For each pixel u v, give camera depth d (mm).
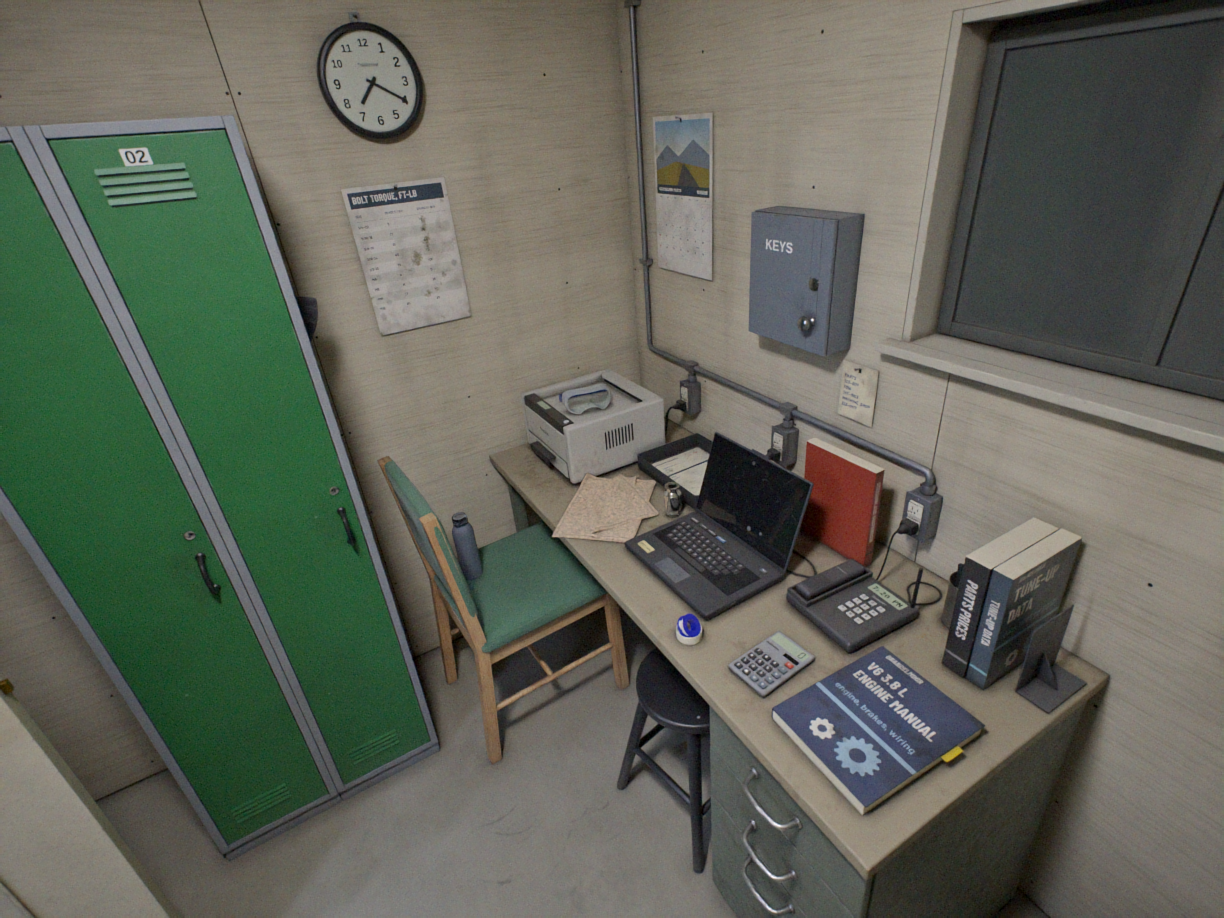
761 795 1203
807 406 1674
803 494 1426
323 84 1554
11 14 1301
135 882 1287
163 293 1214
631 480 1914
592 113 1948
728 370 1923
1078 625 1224
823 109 1362
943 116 1152
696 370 2029
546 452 2027
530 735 2049
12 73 1329
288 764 1750
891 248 1319
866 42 1236
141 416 1271
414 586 2264
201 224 1203
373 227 1752
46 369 1172
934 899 1204
